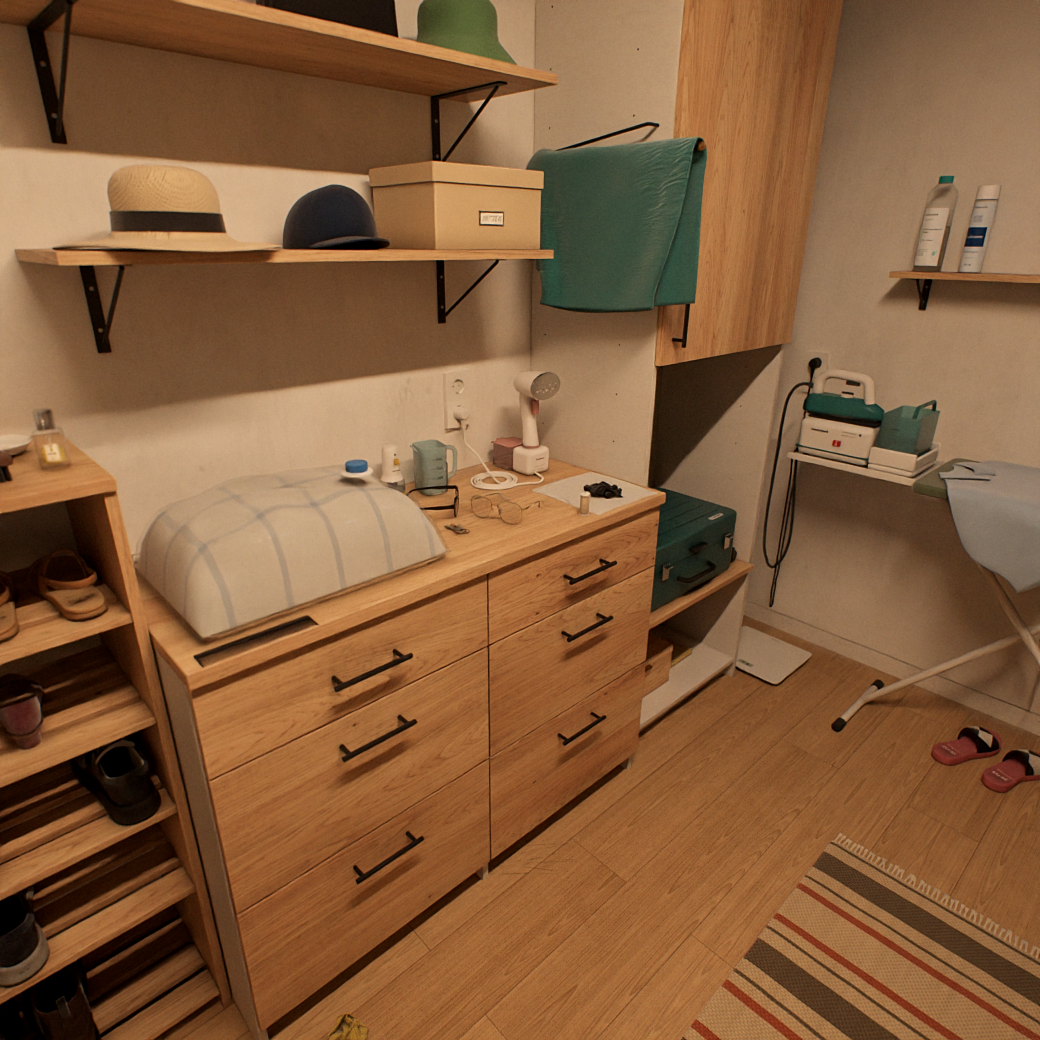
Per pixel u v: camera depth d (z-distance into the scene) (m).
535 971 1.546
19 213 1.135
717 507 2.325
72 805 1.254
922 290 2.214
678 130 1.507
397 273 1.643
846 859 1.827
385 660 1.295
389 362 1.698
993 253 2.061
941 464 2.151
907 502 2.419
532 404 1.846
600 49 1.594
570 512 1.642
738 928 1.646
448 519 1.595
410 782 1.439
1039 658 1.940
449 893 1.729
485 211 1.440
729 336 1.875
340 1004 1.476
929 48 2.048
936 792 2.060
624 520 1.706
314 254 1.188
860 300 2.363
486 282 1.832
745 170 1.710
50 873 1.133
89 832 1.197
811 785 2.083
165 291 1.315
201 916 1.371
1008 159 1.980
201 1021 1.442
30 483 0.990
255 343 1.460
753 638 2.811
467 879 1.767
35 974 1.168
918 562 2.443
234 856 1.184
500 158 1.752
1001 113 1.965
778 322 2.038
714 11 1.471
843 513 2.596
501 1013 1.461
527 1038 1.416
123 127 1.198
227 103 1.297
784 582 2.851
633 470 1.841
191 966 1.489
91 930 1.243
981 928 1.645
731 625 2.537
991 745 2.191
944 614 2.424
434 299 1.735
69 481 0.999
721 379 2.311
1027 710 2.315
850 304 2.390
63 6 0.965
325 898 1.364
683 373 2.413
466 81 1.417
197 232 1.071
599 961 1.568
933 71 2.055
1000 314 2.087
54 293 1.198
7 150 1.103
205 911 1.360
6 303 1.157
